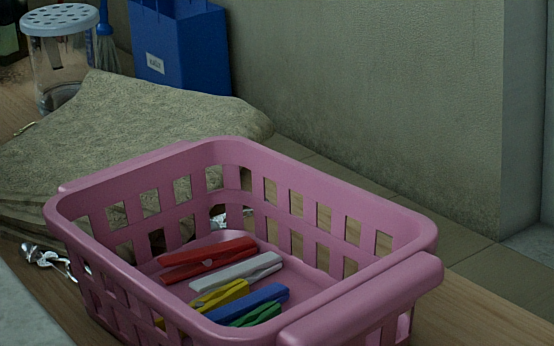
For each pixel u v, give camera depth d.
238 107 0.843
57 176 0.728
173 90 0.881
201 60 2.839
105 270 0.525
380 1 2.326
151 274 0.643
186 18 2.773
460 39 2.139
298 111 2.708
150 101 0.867
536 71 2.134
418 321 0.591
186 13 3.052
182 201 0.703
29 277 0.644
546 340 0.564
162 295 0.487
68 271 0.644
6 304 0.357
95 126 0.820
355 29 2.425
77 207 0.602
